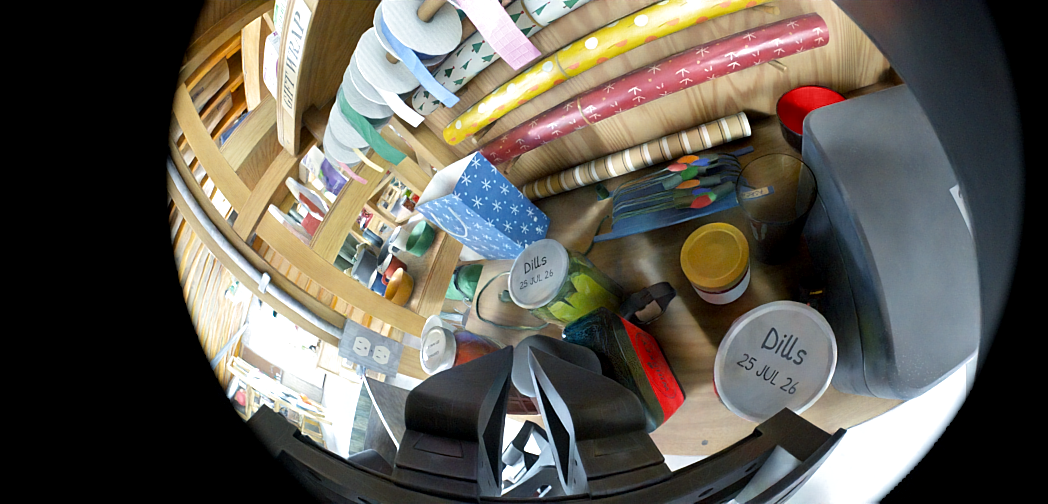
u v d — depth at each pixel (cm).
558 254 27.0
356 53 15.3
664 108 46.9
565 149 57.0
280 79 12.8
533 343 13.8
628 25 32.3
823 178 18.4
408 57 15.6
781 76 37.8
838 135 17.7
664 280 35.8
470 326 47.7
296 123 18.7
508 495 5.6
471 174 42.3
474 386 5.3
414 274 66.1
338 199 43.1
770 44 29.6
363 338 25.0
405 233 80.8
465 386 5.1
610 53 35.5
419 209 45.9
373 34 16.9
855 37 27.4
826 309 19.0
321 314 22.1
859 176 14.5
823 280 20.5
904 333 6.0
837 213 16.2
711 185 36.4
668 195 38.8
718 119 45.2
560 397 5.3
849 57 30.6
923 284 6.6
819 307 21.2
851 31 26.9
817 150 18.8
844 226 14.9
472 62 36.5
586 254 46.0
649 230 43.1
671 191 39.8
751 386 10.7
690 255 25.8
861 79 32.6
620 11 34.7
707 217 38.8
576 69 37.9
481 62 36.9
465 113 47.3
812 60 33.8
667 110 47.1
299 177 84.8
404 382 148.5
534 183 62.7
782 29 28.2
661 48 38.4
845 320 13.8
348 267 108.8
